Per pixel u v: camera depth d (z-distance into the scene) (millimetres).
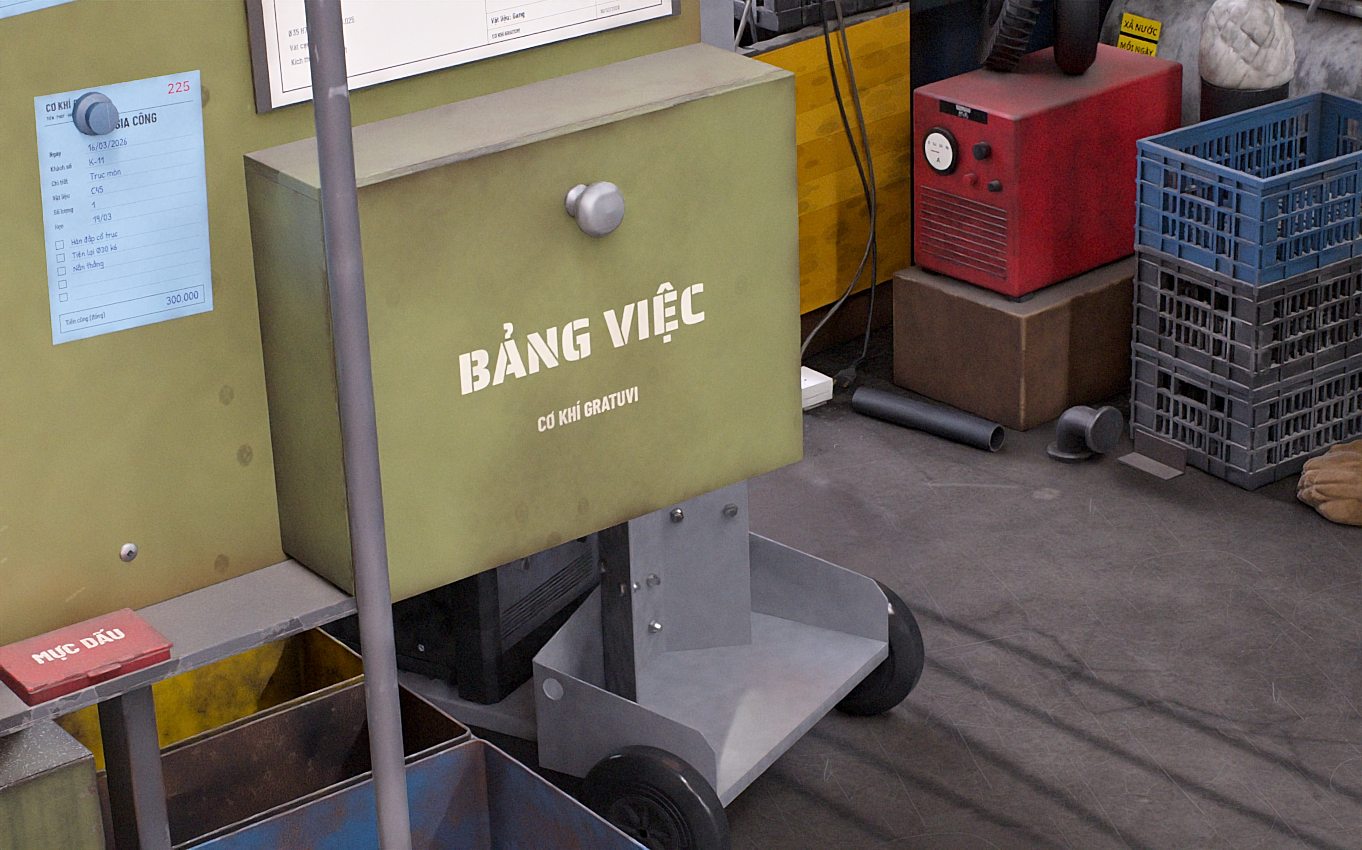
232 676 2561
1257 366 4202
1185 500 4276
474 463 1817
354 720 2473
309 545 1836
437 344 1773
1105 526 4206
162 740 2536
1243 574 4050
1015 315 4458
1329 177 4172
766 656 3609
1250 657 3828
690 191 1857
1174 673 3796
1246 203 4136
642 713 3310
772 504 4315
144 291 1753
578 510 1880
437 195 1741
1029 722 3692
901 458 4449
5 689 1729
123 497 1788
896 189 4843
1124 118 4527
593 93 1855
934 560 4125
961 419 4478
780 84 1876
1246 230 4150
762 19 4621
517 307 1801
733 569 3596
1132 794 3523
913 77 4966
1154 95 4560
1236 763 3581
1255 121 4403
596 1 1881
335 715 2460
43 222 1700
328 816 2302
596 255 1827
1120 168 4554
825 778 3584
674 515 3547
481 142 1770
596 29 1887
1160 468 4270
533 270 1800
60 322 1726
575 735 3375
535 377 1826
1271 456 4293
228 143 1759
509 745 3687
